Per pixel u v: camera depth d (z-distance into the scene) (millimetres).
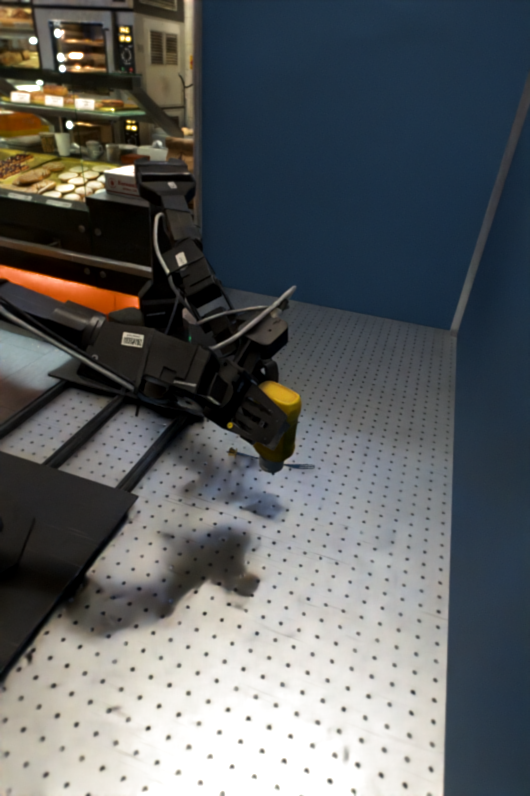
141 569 726
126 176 2152
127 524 795
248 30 1277
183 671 607
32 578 673
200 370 483
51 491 809
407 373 1258
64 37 4374
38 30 4177
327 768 531
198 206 1542
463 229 1340
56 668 601
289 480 903
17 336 3001
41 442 950
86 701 572
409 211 1363
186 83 4804
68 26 4383
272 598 699
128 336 474
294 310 1549
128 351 472
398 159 1309
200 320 731
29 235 2420
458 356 1297
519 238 857
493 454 661
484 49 1138
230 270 1638
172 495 854
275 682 603
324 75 1270
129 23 3928
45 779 509
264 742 548
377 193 1368
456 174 1281
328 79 1272
